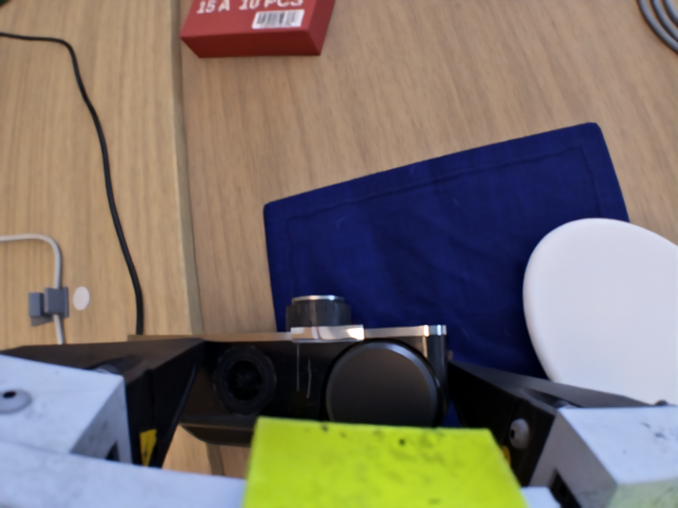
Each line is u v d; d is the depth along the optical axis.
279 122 0.224
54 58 0.280
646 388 0.132
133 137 0.236
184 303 0.203
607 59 0.184
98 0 0.281
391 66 0.214
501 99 0.194
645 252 0.147
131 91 0.246
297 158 0.217
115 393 0.065
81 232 0.232
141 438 0.080
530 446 0.082
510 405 0.093
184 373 0.110
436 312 0.181
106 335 0.212
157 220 0.218
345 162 0.209
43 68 0.282
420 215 0.192
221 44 0.232
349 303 0.192
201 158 0.234
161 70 0.242
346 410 0.115
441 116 0.200
